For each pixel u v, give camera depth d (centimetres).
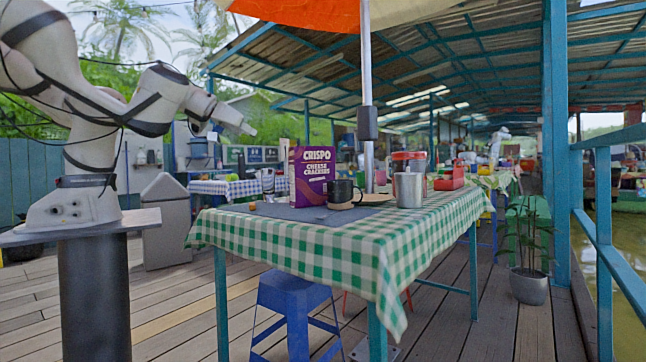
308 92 637.5
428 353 123.8
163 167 392.6
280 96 2588.1
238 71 503.3
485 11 369.2
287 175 312.4
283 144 106.2
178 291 192.0
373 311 58.1
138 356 127.2
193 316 159.7
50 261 263.6
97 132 74.3
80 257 72.0
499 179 217.2
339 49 467.2
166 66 66.3
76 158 73.4
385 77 628.5
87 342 72.6
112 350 76.2
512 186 388.3
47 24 50.3
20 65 62.3
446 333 137.5
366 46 119.5
